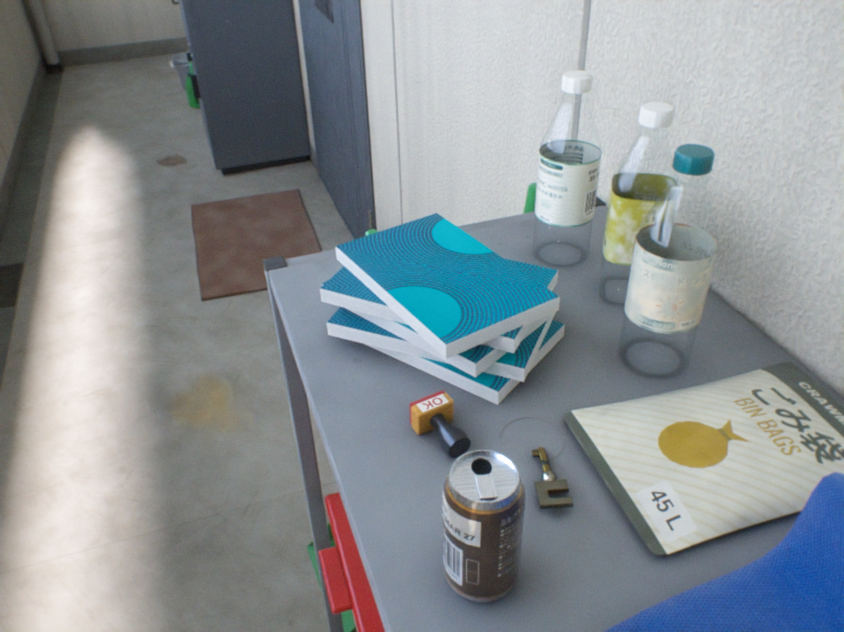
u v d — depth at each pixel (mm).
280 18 2964
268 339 2257
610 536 541
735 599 469
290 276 851
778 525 545
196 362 2173
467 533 452
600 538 540
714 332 741
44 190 3192
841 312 655
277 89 3117
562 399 665
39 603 1524
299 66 3095
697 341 730
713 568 516
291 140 3262
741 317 761
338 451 620
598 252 877
